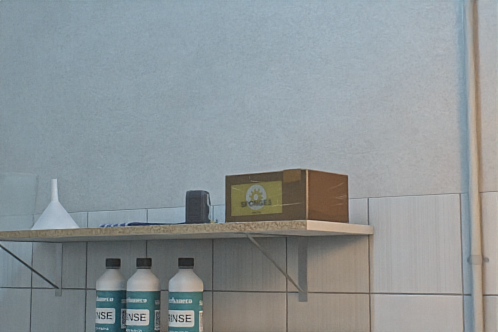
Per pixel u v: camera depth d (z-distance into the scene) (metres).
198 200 1.791
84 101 2.328
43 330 2.324
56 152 2.367
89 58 2.333
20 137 2.450
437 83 1.786
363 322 1.821
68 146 2.344
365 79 1.877
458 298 1.715
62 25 2.402
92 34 2.336
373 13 1.882
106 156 2.265
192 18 2.154
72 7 2.387
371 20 1.883
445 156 1.762
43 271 2.345
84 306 2.252
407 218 1.790
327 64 1.932
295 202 1.663
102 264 2.232
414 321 1.760
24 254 2.391
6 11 2.534
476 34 1.751
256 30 2.045
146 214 2.170
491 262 1.687
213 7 2.121
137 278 1.869
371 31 1.881
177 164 2.135
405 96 1.822
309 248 1.908
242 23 2.069
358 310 1.830
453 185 1.747
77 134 2.330
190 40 2.151
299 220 1.607
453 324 1.716
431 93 1.791
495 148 1.707
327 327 1.866
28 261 2.380
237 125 2.049
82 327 2.249
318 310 1.881
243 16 2.070
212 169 2.076
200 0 2.146
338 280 1.862
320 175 1.690
